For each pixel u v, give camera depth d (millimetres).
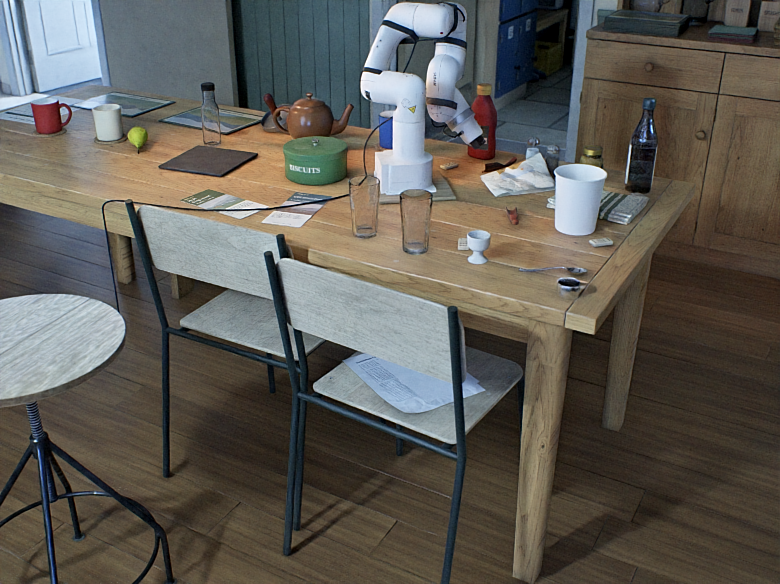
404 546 2155
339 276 1702
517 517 1980
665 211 2099
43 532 2201
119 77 5315
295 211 2099
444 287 1765
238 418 2641
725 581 2048
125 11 5071
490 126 2398
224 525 2223
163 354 2264
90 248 3765
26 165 2416
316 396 1961
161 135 2664
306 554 2132
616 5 3825
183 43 4916
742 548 2144
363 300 1700
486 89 2367
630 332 2420
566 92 6154
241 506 2287
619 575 2068
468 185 2263
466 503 2297
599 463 2444
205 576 2067
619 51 3420
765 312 3236
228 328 2212
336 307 1760
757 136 3295
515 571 2053
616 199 2126
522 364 2917
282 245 1848
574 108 4092
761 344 3027
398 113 2128
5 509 2277
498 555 2128
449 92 2247
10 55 5944
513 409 2680
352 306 1729
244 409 2683
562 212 1960
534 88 6254
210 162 2405
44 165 2415
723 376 2846
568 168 1998
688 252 3628
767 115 3240
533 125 5426
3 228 3967
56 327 1735
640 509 2273
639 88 3438
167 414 2321
